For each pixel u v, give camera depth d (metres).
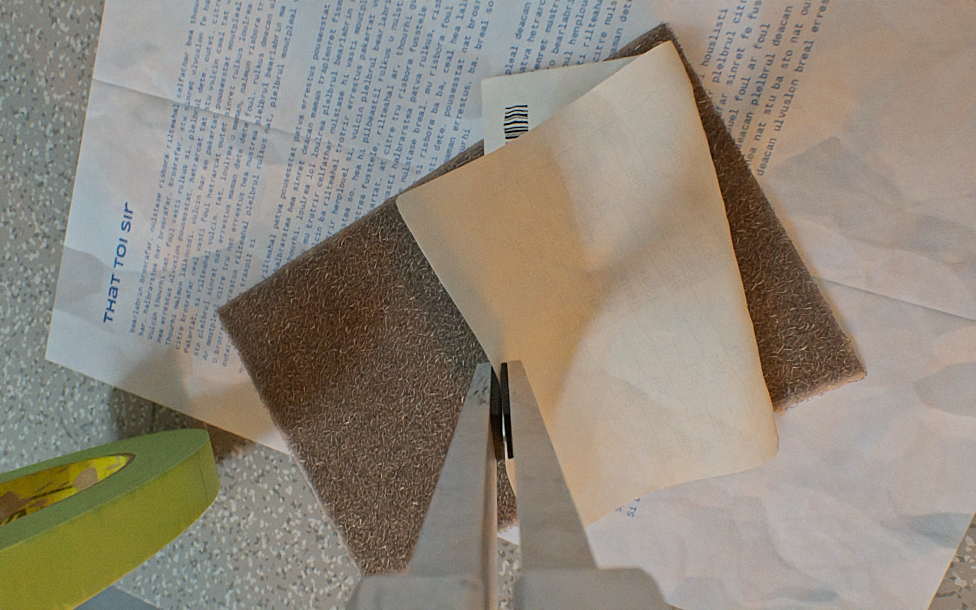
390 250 0.165
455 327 0.163
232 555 0.196
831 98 0.140
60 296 0.199
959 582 0.146
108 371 0.198
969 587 0.145
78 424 0.204
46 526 0.102
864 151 0.140
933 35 0.134
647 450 0.147
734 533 0.156
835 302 0.145
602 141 0.129
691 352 0.132
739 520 0.156
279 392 0.178
